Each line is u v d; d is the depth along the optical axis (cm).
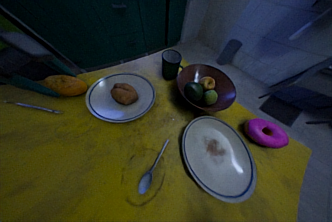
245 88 151.2
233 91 28.8
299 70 136.6
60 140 22.8
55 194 19.4
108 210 18.9
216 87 33.7
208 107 29.3
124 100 26.1
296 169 27.9
